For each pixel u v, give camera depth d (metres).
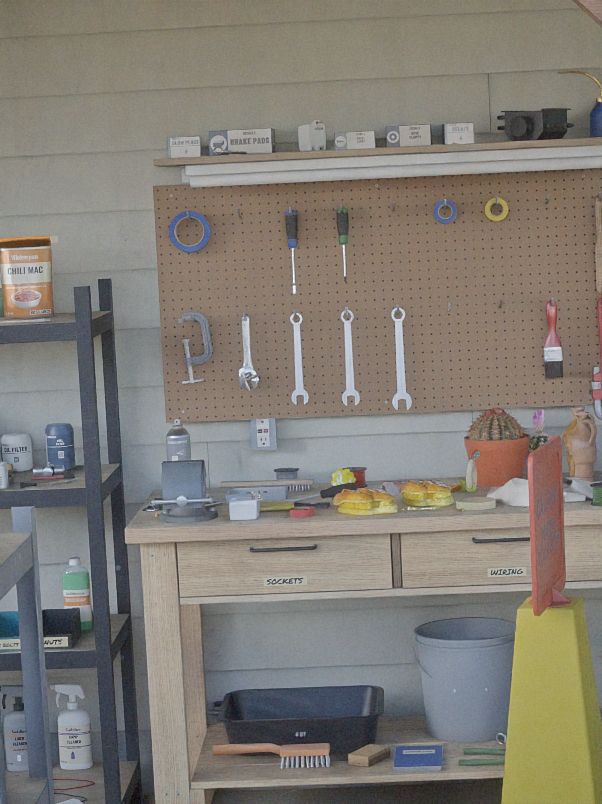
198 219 5.428
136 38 5.494
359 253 5.472
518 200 5.440
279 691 5.555
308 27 5.474
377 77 5.472
